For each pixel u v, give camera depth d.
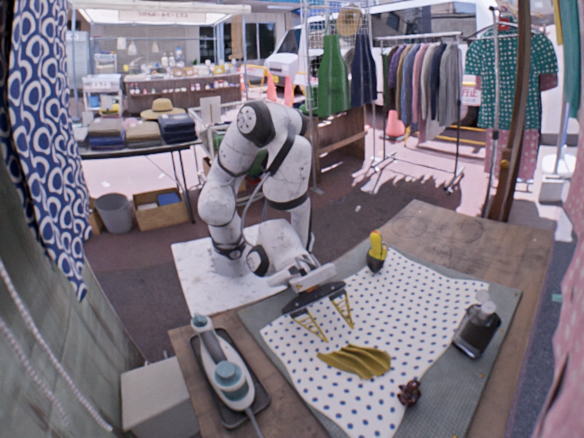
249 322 0.296
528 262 0.314
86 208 0.271
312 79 4.468
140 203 1.438
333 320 0.307
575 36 0.344
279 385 0.144
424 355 0.172
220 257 0.571
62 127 0.279
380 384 0.132
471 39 1.198
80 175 0.319
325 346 0.233
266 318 0.314
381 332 0.255
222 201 0.565
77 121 3.145
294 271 0.364
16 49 0.160
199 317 0.223
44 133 0.196
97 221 1.051
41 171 0.170
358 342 0.236
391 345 0.215
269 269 0.417
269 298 0.382
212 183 0.636
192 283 0.484
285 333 0.271
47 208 0.144
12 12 0.200
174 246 0.653
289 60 6.495
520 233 0.435
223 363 0.142
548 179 1.151
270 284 0.338
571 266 0.059
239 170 0.634
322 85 2.128
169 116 1.667
